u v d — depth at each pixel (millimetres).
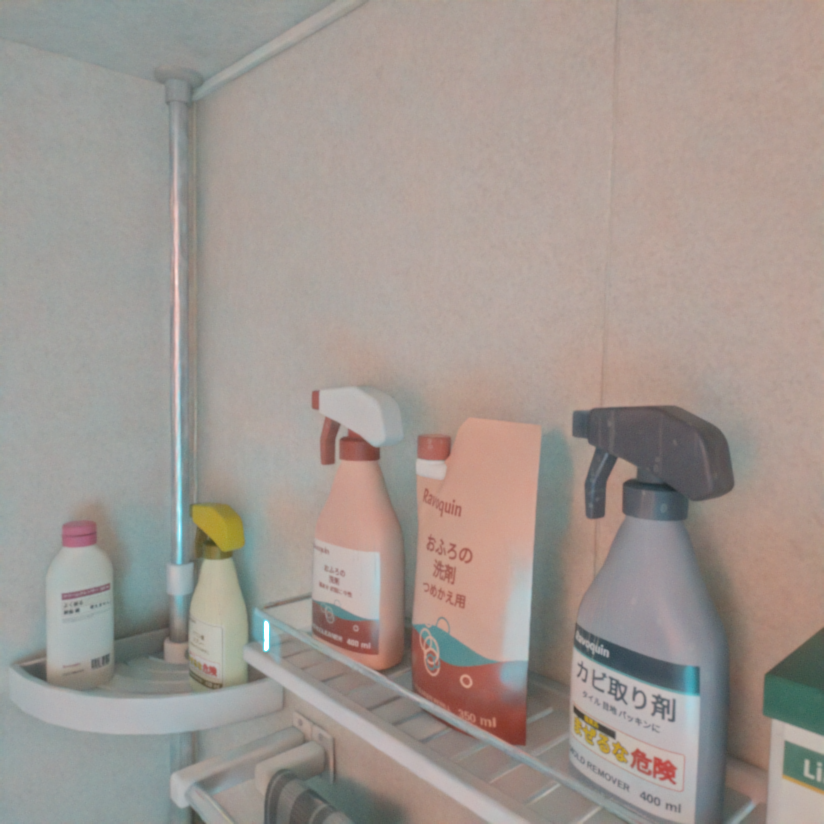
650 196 467
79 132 855
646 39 465
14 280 819
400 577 576
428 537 508
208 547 822
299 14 726
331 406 596
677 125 452
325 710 522
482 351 582
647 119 467
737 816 402
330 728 765
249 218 856
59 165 843
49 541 864
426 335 631
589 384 507
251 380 866
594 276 501
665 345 463
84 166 862
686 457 365
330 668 576
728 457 369
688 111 446
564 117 515
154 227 925
